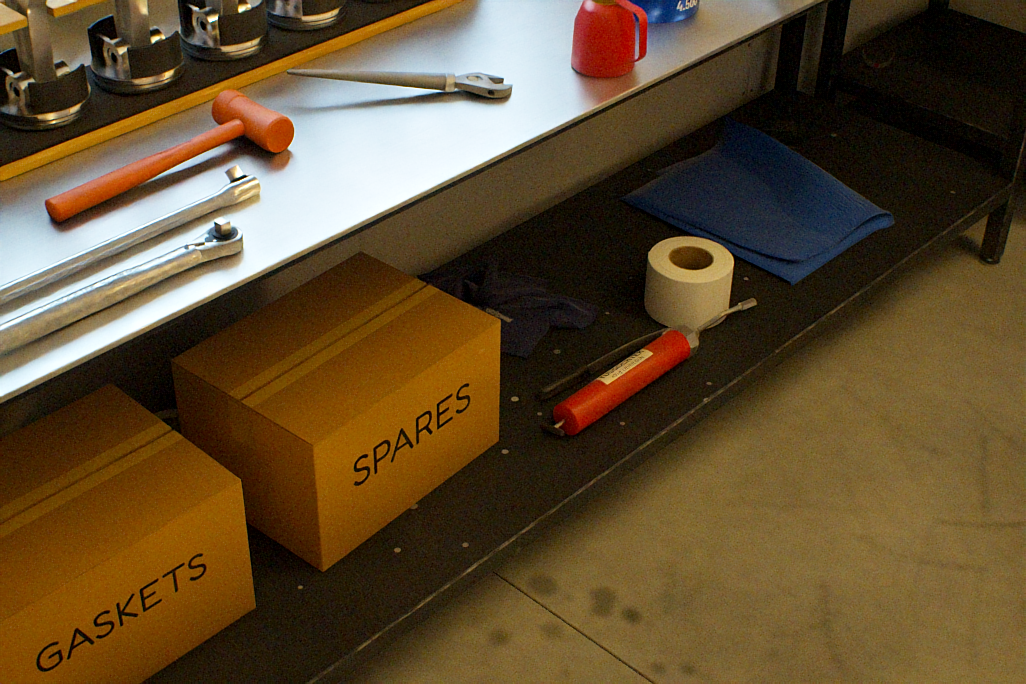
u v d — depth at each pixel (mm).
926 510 2641
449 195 2862
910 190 3119
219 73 1892
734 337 2680
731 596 2462
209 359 2199
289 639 2076
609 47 1915
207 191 1687
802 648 2371
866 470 2726
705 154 3207
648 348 2551
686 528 2593
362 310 2308
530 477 2362
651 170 3171
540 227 2976
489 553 2221
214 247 1560
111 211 1649
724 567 2517
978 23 3821
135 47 1801
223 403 2150
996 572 2517
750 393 2908
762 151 3145
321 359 2203
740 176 3130
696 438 2793
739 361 2621
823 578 2499
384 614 2117
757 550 2551
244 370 2179
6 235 1605
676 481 2693
